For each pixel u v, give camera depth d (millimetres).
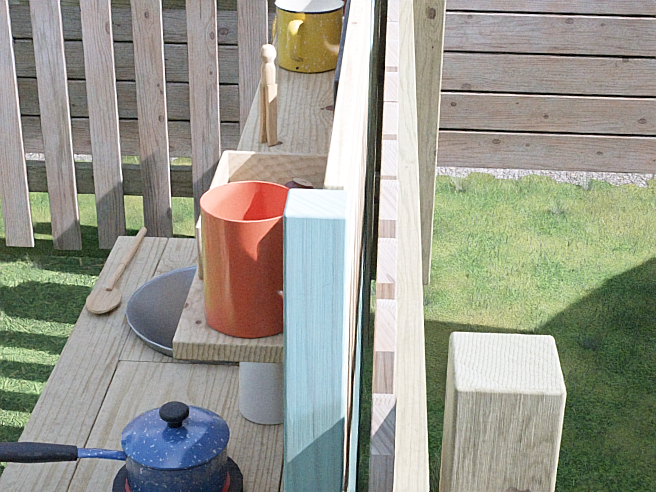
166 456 1282
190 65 2794
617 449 2378
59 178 2943
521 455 818
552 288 2985
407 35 2330
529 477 826
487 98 3589
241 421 1482
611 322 2835
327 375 858
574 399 2537
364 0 1297
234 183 929
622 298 2943
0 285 2956
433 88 2762
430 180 2866
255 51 2770
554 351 839
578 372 2633
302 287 827
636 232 3259
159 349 1617
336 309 833
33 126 3712
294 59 1468
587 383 2594
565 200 3474
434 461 2333
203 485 1305
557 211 3392
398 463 1089
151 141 2885
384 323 954
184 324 929
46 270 3032
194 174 2918
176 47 3572
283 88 1441
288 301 833
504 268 3079
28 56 3611
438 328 2798
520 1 3453
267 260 882
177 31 3549
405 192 1643
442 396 2540
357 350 1657
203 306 955
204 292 921
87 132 3711
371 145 2489
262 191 934
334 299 830
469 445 817
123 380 1562
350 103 994
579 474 2291
